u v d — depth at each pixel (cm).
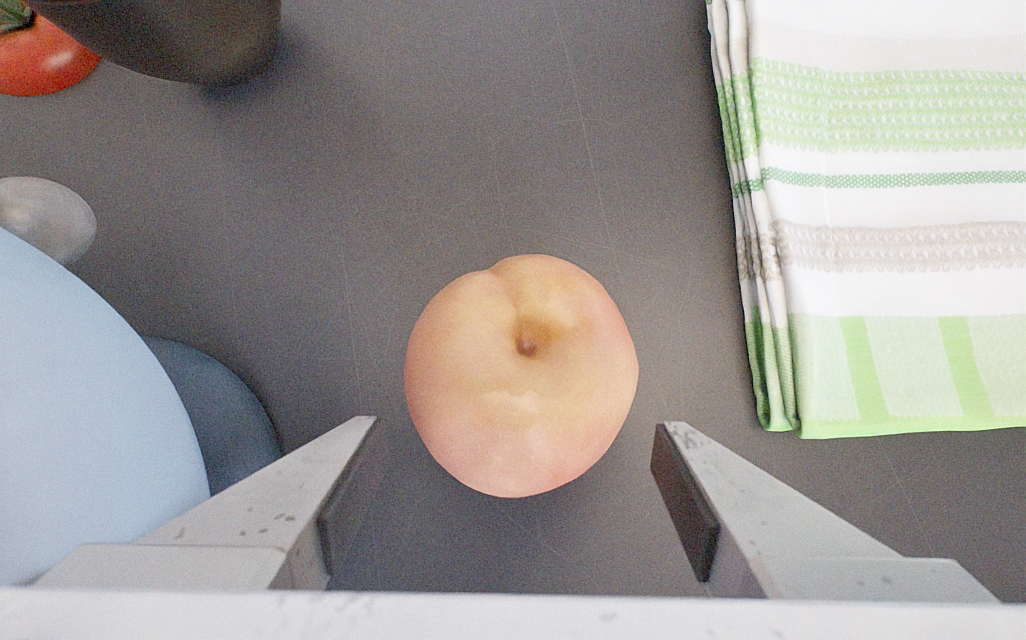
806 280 16.8
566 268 12.7
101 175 20.0
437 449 11.6
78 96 20.8
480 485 11.8
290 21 21.6
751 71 18.5
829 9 19.5
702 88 20.9
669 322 18.8
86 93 20.8
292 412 18.0
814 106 18.7
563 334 11.8
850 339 17.1
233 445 16.3
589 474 17.6
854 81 19.4
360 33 21.5
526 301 11.9
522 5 21.8
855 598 5.3
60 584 5.3
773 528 6.7
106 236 19.5
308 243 19.4
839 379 16.3
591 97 20.8
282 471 7.8
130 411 8.5
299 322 18.7
